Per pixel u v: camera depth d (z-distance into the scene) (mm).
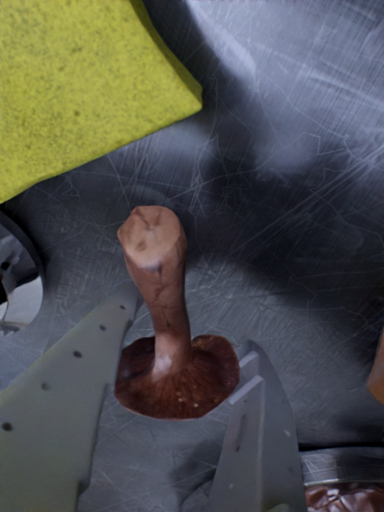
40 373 61
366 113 100
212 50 93
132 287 98
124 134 77
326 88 97
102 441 198
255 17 88
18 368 165
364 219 119
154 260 78
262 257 128
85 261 131
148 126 76
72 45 67
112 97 73
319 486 218
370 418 183
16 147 79
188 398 93
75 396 62
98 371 69
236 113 101
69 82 71
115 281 135
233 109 101
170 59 75
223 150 107
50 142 78
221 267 131
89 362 69
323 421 184
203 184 113
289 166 110
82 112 74
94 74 70
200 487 222
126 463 212
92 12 64
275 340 151
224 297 139
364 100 98
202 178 112
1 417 51
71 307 143
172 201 117
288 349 154
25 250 116
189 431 190
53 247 127
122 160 110
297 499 72
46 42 67
